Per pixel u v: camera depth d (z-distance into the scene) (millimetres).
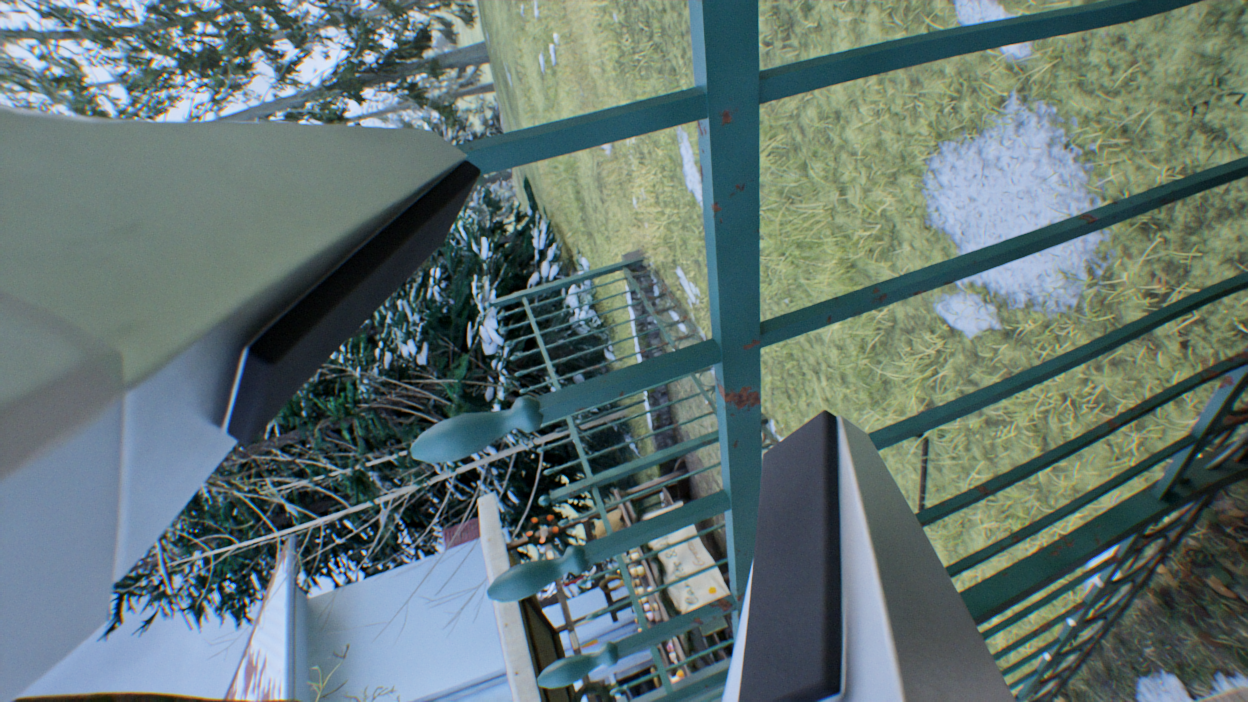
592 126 342
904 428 632
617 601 8532
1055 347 1589
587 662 673
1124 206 561
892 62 386
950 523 2295
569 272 11089
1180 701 1529
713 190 390
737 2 331
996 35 401
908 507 68
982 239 1737
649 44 3717
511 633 5145
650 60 3865
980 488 784
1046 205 1495
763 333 480
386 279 56
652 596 5842
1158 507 1099
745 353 482
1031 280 1613
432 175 58
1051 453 809
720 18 332
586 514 3472
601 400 459
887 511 64
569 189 7913
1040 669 1585
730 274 433
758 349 485
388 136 58
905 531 63
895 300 512
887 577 55
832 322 500
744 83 357
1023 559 1068
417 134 62
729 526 625
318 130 52
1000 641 2149
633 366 468
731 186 393
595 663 674
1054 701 1977
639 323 5827
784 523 67
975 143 1654
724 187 391
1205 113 1079
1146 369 1350
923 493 2412
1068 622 1428
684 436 6362
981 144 1635
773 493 73
